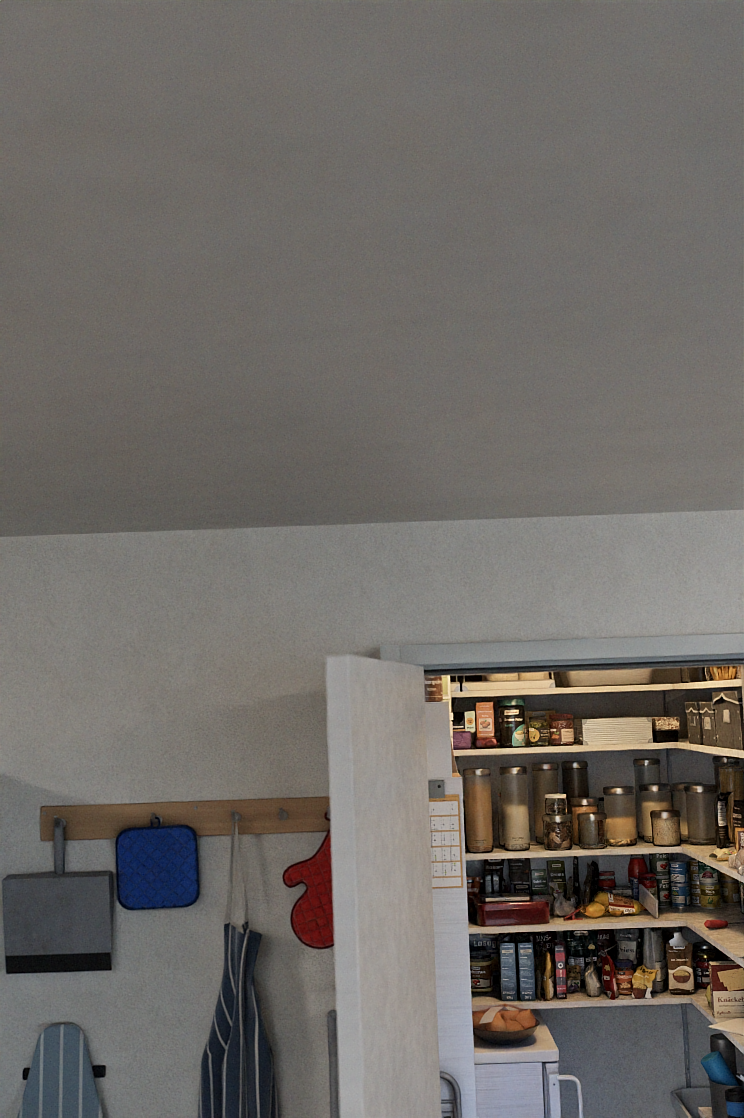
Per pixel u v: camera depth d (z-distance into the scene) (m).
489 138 0.984
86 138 0.959
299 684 3.017
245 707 3.013
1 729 3.013
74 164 1.004
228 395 1.761
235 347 1.529
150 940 2.955
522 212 1.136
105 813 2.970
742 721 3.669
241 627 3.034
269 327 1.453
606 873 4.677
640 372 1.716
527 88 0.906
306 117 0.938
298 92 0.899
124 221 1.124
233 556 3.053
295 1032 2.928
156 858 2.927
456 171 1.043
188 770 2.997
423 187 1.073
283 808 2.968
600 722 4.464
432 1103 2.712
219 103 0.912
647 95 0.923
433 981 2.823
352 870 2.059
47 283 1.278
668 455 2.322
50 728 3.012
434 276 1.299
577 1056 4.687
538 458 2.306
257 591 3.043
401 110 0.932
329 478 2.433
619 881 4.756
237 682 3.019
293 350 1.551
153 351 1.533
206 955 2.949
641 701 4.830
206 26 0.808
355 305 1.384
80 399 1.754
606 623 3.026
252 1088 2.814
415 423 1.980
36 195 1.061
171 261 1.229
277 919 2.957
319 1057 2.921
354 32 0.822
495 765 4.808
